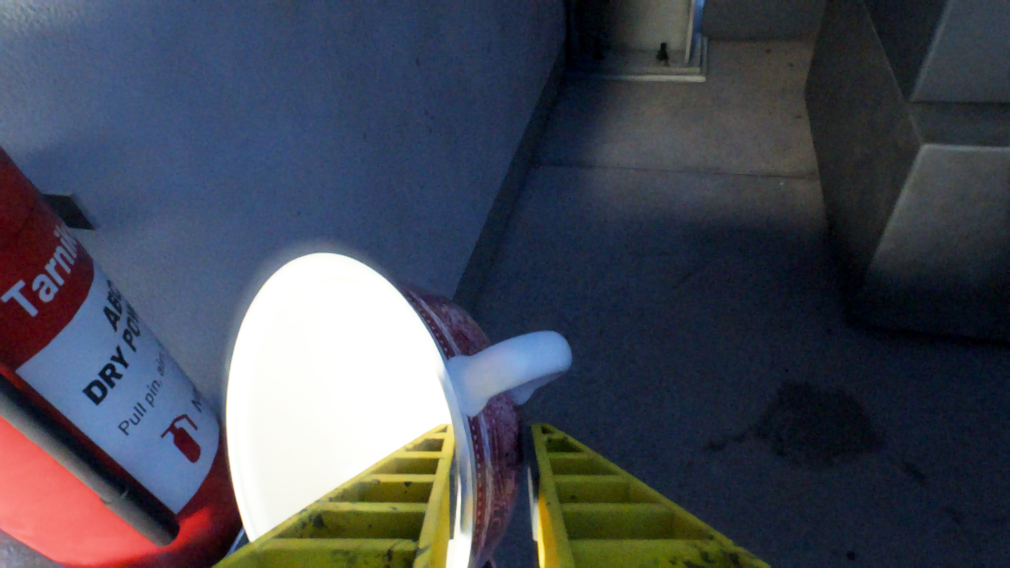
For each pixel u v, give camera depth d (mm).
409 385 192
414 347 189
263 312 170
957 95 1101
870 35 1406
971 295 1234
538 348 120
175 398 441
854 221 1384
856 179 1401
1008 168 1036
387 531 99
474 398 122
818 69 1915
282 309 170
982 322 1274
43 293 333
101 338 373
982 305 1244
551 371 122
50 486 372
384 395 198
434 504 101
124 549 435
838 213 1522
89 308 365
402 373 193
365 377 197
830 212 1598
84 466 362
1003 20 1002
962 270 1199
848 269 1392
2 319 314
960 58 1058
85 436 372
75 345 354
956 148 1037
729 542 89
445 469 116
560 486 112
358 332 189
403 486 111
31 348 331
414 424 190
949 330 1311
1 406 312
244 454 179
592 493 112
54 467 366
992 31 1017
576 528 100
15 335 322
